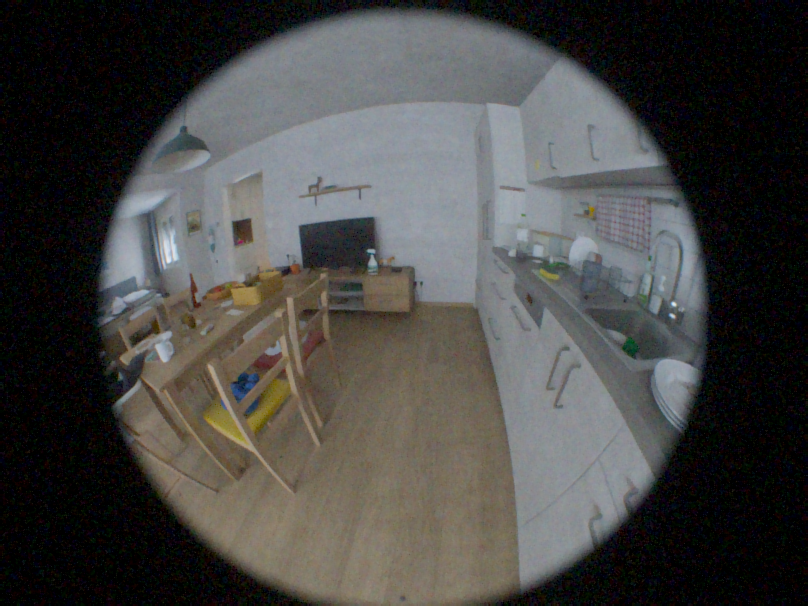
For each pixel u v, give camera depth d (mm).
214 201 2843
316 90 1440
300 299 1073
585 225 1181
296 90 1334
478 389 1631
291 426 1329
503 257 1403
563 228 1522
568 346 611
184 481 694
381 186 2540
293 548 574
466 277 2838
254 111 1461
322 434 1295
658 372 259
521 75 1071
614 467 263
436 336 2360
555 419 619
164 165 658
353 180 2546
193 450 932
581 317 596
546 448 627
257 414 840
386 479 1020
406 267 2845
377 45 864
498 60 938
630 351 514
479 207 2335
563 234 1537
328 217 2779
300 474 1003
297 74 1064
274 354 1276
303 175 2574
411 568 541
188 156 780
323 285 1329
